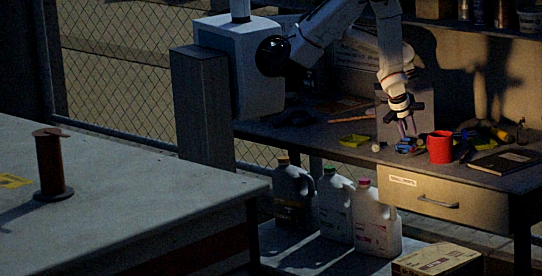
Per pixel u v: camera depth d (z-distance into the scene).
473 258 4.900
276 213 5.476
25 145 2.948
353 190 5.219
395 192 4.482
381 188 4.524
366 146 4.661
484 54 4.831
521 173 4.283
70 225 2.427
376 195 5.088
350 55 5.304
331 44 5.363
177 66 4.196
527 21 4.421
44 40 6.983
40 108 7.170
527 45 4.688
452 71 4.956
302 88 5.496
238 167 6.136
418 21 4.719
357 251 5.186
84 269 2.324
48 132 2.548
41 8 6.984
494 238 5.239
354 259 5.108
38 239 2.366
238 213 2.582
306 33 3.993
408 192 4.440
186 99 4.190
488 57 4.822
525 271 4.195
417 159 4.485
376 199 5.066
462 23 4.645
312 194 5.376
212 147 4.141
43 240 2.360
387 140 4.662
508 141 4.582
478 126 4.713
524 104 4.759
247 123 5.031
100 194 2.589
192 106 4.165
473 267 4.835
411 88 4.607
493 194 4.185
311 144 4.722
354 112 5.097
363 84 5.293
